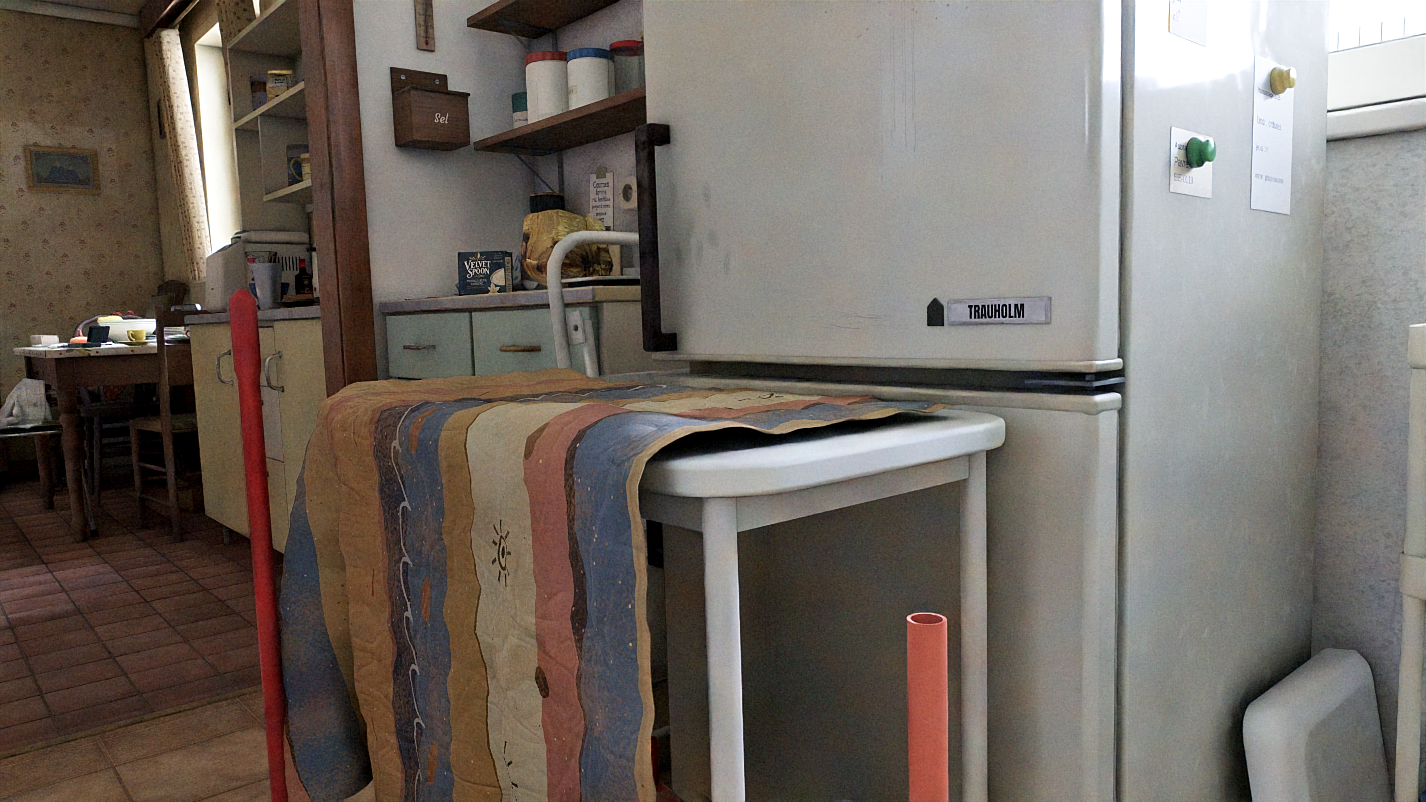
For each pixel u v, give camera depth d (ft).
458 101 7.294
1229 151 2.973
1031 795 2.750
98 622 8.822
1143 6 2.561
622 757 2.004
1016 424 2.682
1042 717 2.701
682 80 3.630
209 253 15.704
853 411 2.410
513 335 5.788
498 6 7.139
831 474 2.038
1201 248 2.877
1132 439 2.650
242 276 11.106
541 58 7.094
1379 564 3.719
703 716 3.876
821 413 2.443
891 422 2.508
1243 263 3.090
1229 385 3.068
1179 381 2.826
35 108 17.349
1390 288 3.614
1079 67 2.454
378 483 3.014
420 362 6.824
